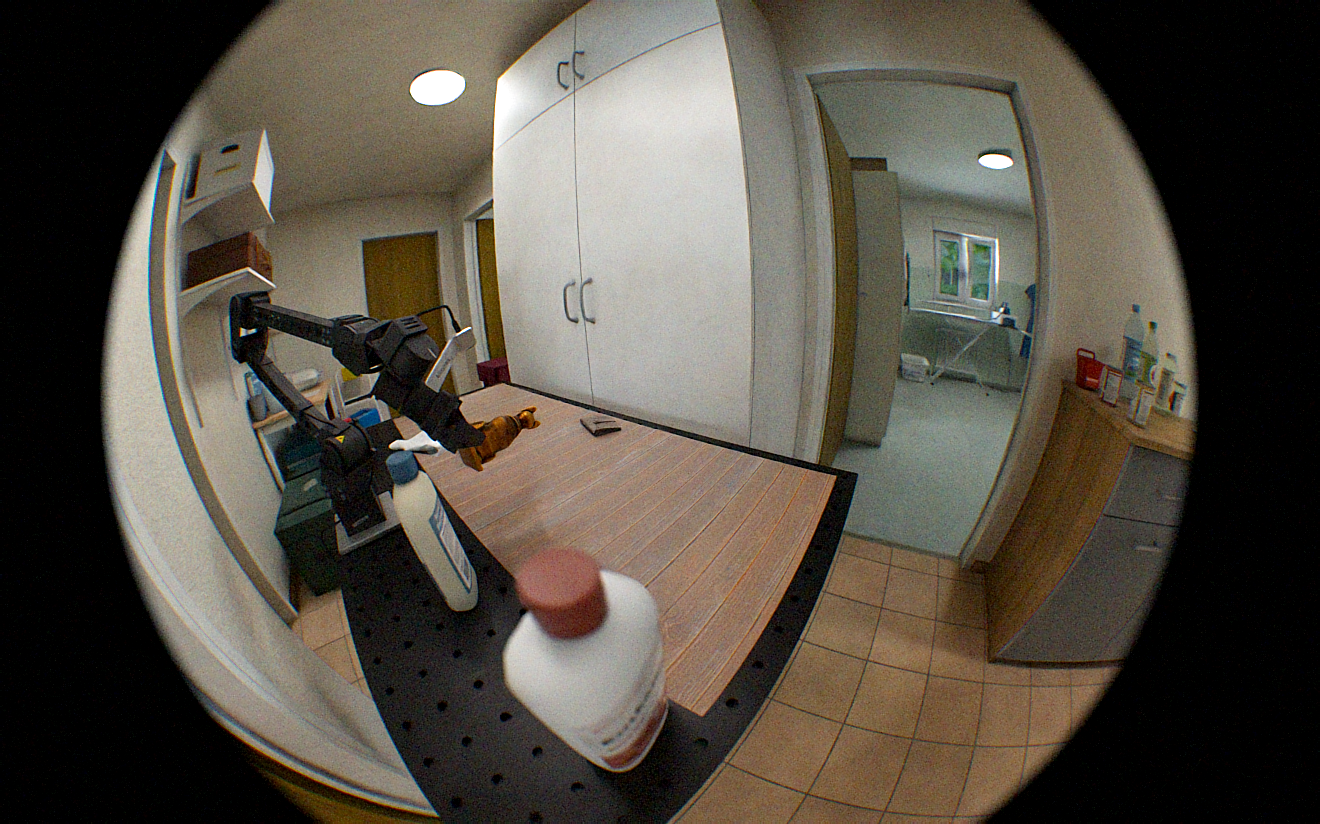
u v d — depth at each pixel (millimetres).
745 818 279
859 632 786
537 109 907
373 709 274
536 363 1318
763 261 724
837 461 1882
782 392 990
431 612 302
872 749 368
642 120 691
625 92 683
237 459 668
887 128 1487
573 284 1034
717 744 170
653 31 545
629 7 534
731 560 406
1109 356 313
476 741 155
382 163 1573
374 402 2580
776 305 832
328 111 696
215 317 575
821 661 725
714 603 339
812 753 428
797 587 342
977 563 795
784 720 558
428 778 96
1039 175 354
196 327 403
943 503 1280
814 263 1042
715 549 430
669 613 331
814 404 1195
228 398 685
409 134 1354
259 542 626
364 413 1894
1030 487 624
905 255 2013
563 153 897
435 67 819
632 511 526
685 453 703
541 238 1083
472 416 970
